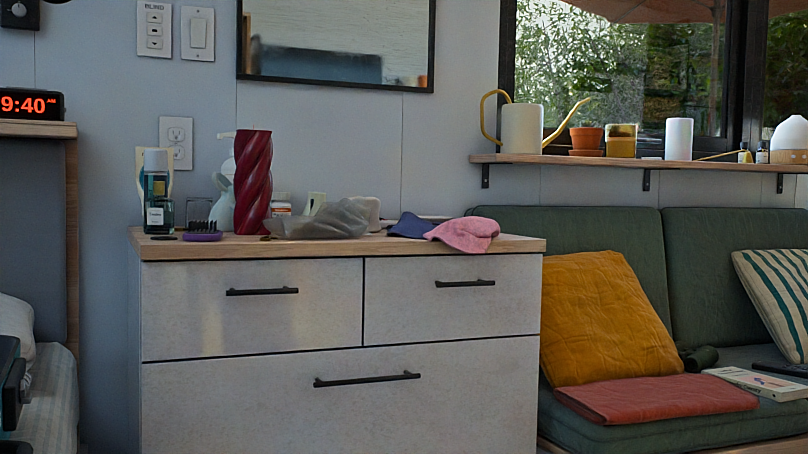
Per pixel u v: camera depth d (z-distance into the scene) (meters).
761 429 1.554
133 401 1.374
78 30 1.514
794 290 1.982
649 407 1.440
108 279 1.568
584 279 1.758
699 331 2.034
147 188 1.411
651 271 1.990
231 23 1.631
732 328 2.080
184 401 1.212
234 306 1.233
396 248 1.331
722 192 2.221
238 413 1.248
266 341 1.258
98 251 1.557
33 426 0.955
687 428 1.471
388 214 1.806
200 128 1.621
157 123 1.585
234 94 1.644
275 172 1.691
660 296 1.994
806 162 2.163
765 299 1.983
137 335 1.246
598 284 1.768
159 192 1.358
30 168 1.443
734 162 2.253
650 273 1.988
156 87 1.580
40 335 1.470
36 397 1.077
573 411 1.482
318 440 1.306
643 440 1.431
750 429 1.541
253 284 1.243
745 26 2.243
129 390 1.516
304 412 1.293
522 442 1.473
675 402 1.477
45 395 1.096
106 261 1.564
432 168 1.844
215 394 1.230
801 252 2.117
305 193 1.722
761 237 2.162
